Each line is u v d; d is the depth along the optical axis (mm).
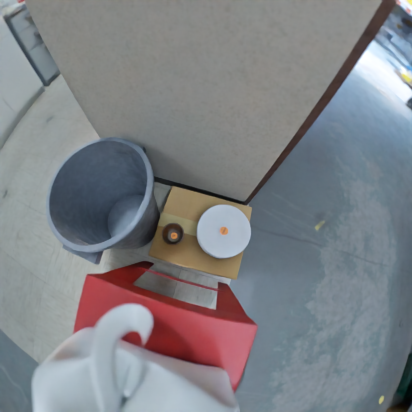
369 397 465
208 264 565
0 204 693
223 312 278
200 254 573
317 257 719
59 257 652
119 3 133
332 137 947
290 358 582
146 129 426
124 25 169
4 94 633
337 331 616
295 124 286
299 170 844
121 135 475
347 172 873
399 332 591
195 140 424
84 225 528
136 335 219
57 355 122
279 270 696
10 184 733
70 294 611
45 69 865
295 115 267
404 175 946
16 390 380
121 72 263
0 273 584
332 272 701
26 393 392
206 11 143
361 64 1611
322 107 229
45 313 568
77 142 827
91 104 361
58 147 815
